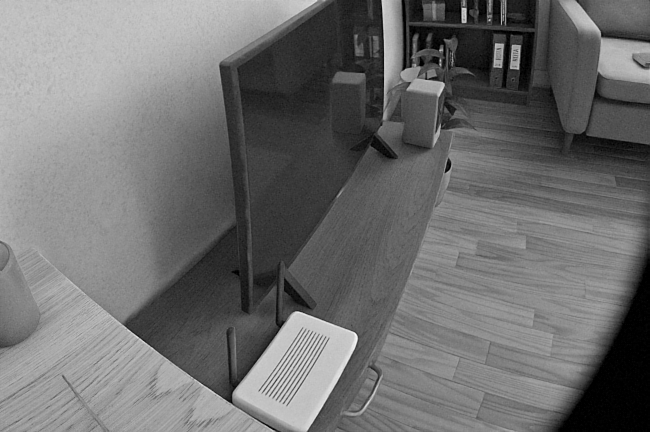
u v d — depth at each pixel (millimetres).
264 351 476
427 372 597
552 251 635
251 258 507
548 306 505
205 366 512
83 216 583
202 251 783
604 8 805
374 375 674
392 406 568
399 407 556
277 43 483
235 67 427
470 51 1708
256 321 565
